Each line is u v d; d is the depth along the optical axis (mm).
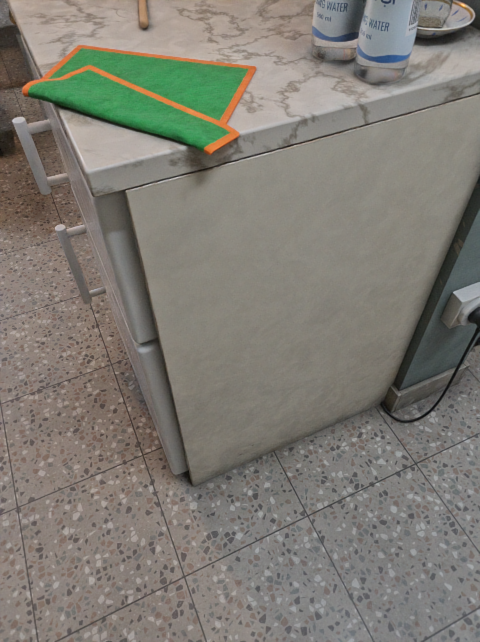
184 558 1098
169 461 1120
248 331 832
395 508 1162
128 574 1080
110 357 1440
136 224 582
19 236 1776
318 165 636
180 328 751
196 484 1194
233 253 684
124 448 1262
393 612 1031
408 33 575
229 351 851
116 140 546
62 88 591
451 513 1154
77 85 609
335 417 1265
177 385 857
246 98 602
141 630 1015
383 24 567
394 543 1114
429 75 632
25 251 1726
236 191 609
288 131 579
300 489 1191
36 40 707
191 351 804
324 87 616
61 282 1631
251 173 599
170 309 711
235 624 1020
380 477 1208
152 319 745
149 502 1175
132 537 1127
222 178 587
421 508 1162
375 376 1187
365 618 1025
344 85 619
